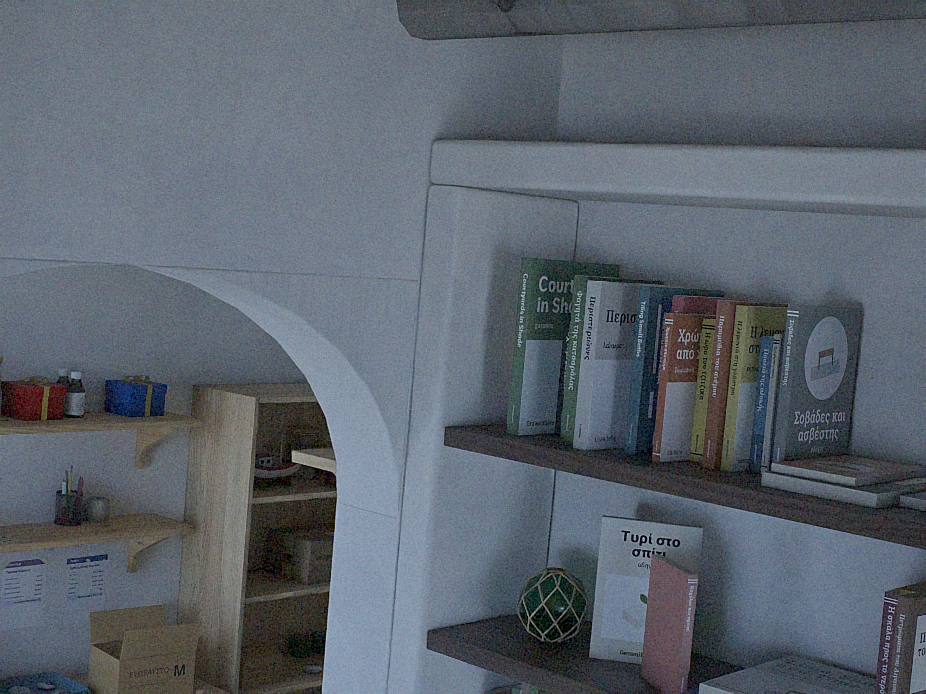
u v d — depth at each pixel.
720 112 2.274
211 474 4.824
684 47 2.320
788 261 2.191
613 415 2.166
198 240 1.984
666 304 2.115
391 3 2.192
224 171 2.003
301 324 2.157
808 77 2.170
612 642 2.207
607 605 2.205
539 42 2.441
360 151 2.179
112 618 4.586
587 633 2.355
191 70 1.946
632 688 2.076
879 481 1.908
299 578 5.015
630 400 2.122
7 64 1.755
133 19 1.873
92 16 1.830
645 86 2.371
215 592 4.806
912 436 2.055
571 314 2.200
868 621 2.099
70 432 4.577
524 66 2.420
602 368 2.135
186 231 1.968
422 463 2.285
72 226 1.842
